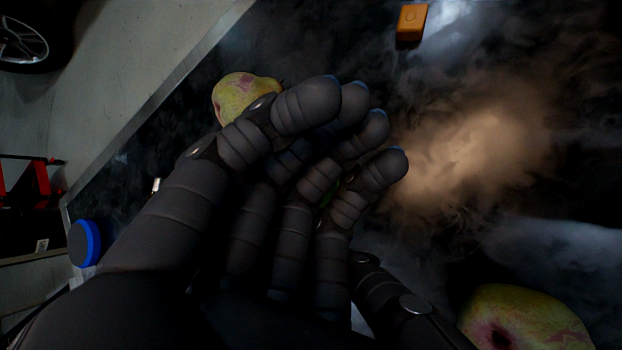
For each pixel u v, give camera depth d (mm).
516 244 186
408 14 209
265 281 93
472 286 198
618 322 162
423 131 216
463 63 204
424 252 214
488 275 193
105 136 1980
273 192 104
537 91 183
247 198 94
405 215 221
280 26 286
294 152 107
